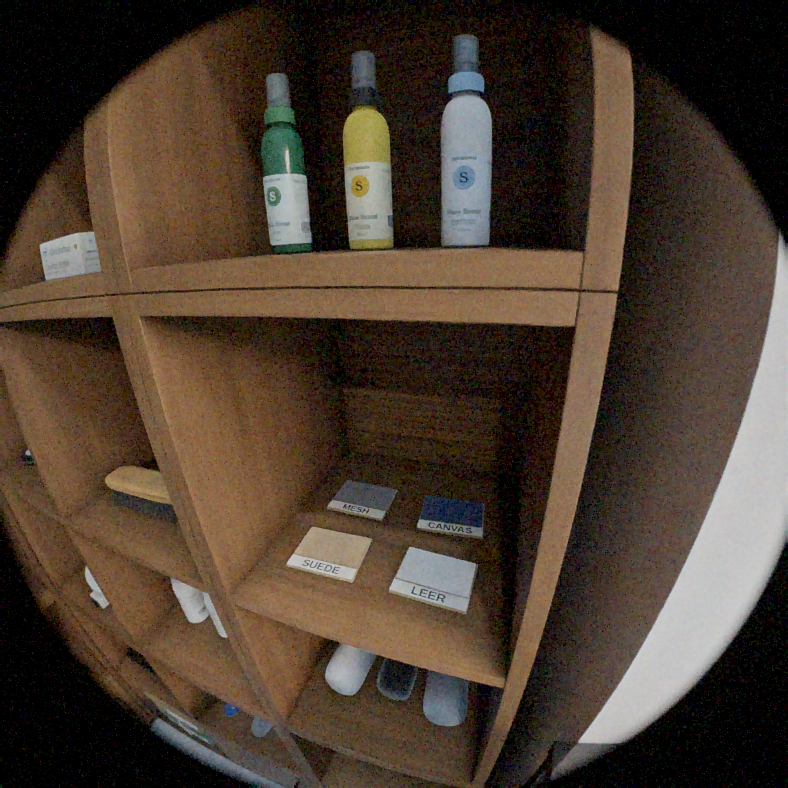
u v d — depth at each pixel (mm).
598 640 314
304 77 432
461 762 468
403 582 409
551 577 241
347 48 433
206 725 771
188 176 297
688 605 195
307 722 532
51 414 485
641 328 309
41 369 465
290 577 424
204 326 339
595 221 157
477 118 246
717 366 178
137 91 229
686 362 217
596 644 317
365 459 660
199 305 248
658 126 257
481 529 482
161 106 255
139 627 641
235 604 402
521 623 267
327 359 579
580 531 465
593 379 184
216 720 788
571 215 210
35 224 420
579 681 343
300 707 555
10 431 646
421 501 548
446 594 391
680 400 222
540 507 249
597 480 413
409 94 436
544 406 295
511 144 425
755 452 153
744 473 158
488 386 556
